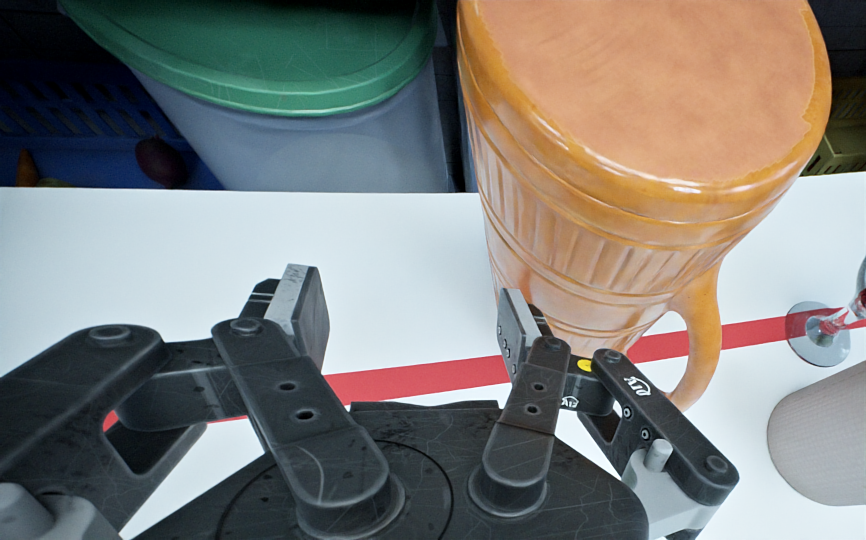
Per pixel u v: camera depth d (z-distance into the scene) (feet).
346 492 0.189
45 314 0.816
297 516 0.201
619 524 0.245
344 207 1.005
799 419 0.980
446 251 1.034
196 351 0.295
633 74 0.393
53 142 2.680
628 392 0.357
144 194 0.914
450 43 2.808
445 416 0.283
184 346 0.297
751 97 0.421
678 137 0.385
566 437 0.970
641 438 0.344
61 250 0.852
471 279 1.028
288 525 0.200
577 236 0.440
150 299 0.860
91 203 0.887
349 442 0.211
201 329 0.864
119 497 0.251
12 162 2.639
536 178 0.401
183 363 0.284
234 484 0.211
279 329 0.310
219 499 0.203
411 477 0.237
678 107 0.395
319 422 0.228
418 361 0.942
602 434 0.403
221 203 0.944
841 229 1.361
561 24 0.388
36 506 0.192
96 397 0.232
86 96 2.757
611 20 0.405
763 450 1.078
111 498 0.246
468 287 1.021
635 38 0.405
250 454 0.821
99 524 0.209
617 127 0.372
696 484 0.296
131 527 0.754
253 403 0.228
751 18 0.451
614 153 0.364
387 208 1.030
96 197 0.892
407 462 0.245
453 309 0.996
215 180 2.874
